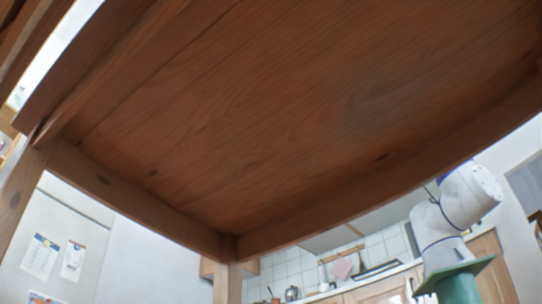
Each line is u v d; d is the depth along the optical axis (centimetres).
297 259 267.3
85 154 73.0
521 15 48.0
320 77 58.4
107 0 50.7
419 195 204.3
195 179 76.9
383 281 154.9
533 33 49.9
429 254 92.8
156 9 44.9
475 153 57.9
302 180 76.1
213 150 70.6
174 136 68.4
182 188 79.4
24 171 56.4
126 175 77.3
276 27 52.8
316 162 72.1
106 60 50.1
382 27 51.9
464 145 60.2
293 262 268.0
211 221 88.4
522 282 131.3
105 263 232.4
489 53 53.4
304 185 77.3
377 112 62.9
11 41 46.6
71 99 54.1
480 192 83.9
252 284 281.2
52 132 57.3
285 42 54.4
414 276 144.3
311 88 59.9
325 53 55.4
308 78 58.6
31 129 69.4
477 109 61.8
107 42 55.4
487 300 108.3
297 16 51.5
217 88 60.6
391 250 213.9
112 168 76.0
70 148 70.7
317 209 78.8
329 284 212.3
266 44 54.8
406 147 68.9
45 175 165.7
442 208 95.3
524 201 398.4
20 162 56.7
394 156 70.8
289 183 76.9
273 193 79.5
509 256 148.4
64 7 53.8
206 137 68.3
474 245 130.8
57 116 55.2
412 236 171.1
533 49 52.0
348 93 60.3
